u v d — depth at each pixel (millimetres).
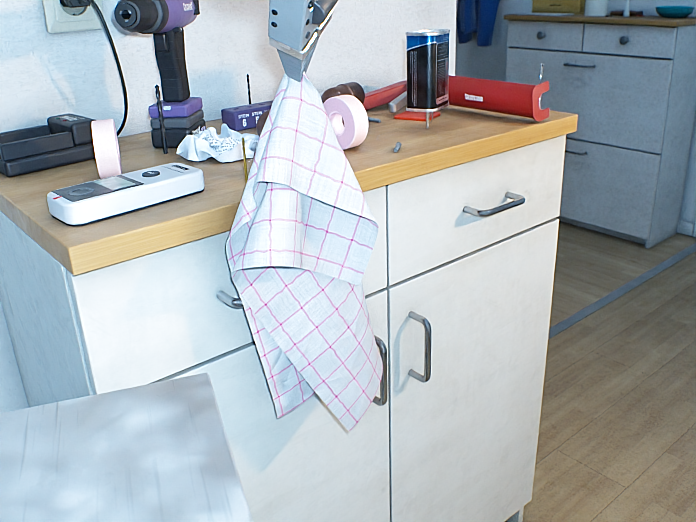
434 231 928
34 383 928
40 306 747
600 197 2880
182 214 659
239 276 682
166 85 915
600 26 2662
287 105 646
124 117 955
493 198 995
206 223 670
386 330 920
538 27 2882
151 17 793
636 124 2661
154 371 698
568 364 1991
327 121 660
